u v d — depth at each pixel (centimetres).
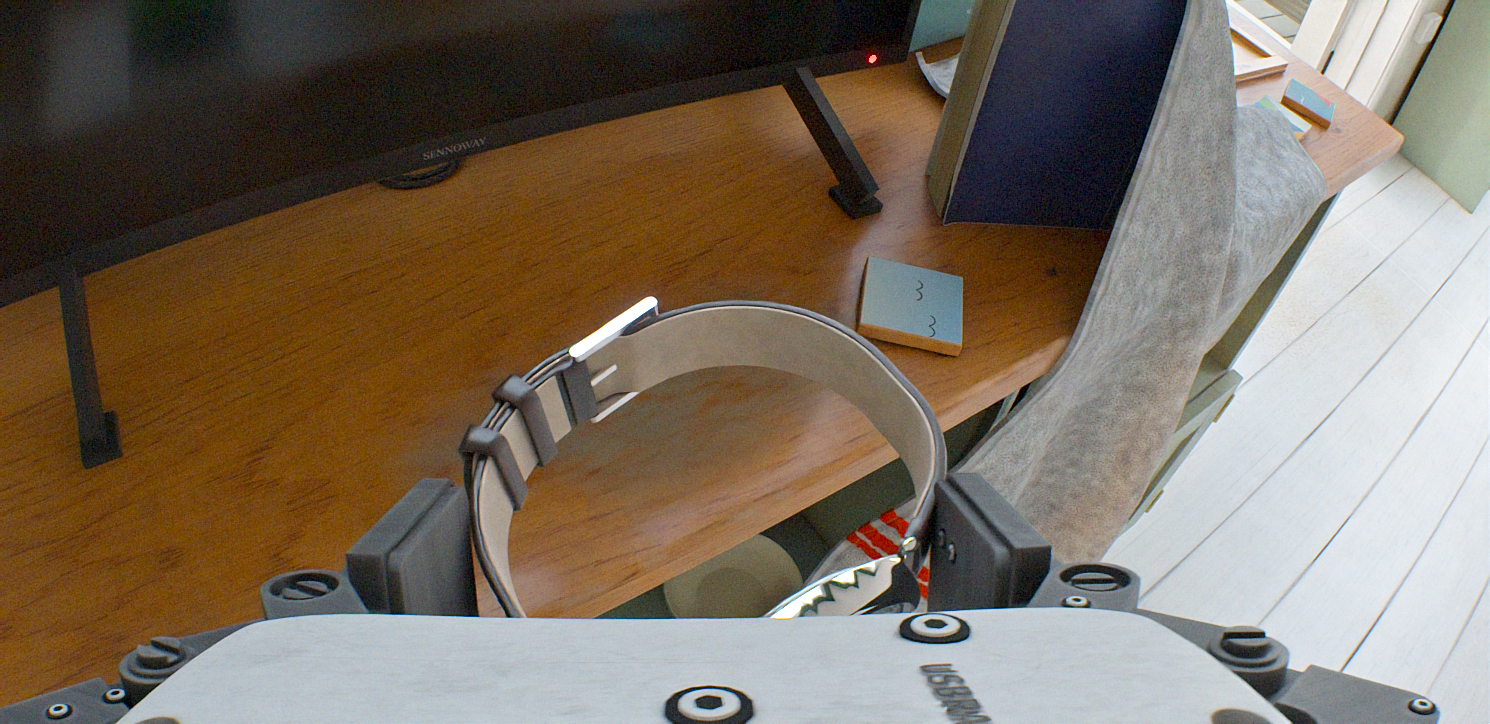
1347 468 145.1
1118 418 58.2
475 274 44.0
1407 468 147.2
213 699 6.3
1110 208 52.4
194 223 36.7
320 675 6.9
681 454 38.6
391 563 11.6
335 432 36.7
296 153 37.5
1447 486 145.5
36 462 32.6
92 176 31.9
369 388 38.5
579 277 44.8
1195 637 10.4
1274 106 69.3
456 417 38.2
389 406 38.1
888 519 56.4
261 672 6.9
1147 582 124.6
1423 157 232.3
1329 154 67.3
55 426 34.0
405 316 41.6
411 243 44.9
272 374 38.2
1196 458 142.0
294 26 33.3
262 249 43.3
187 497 33.2
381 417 37.6
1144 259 47.3
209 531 32.5
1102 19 42.6
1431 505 141.6
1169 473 110.6
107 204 33.2
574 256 45.8
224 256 42.6
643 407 39.9
